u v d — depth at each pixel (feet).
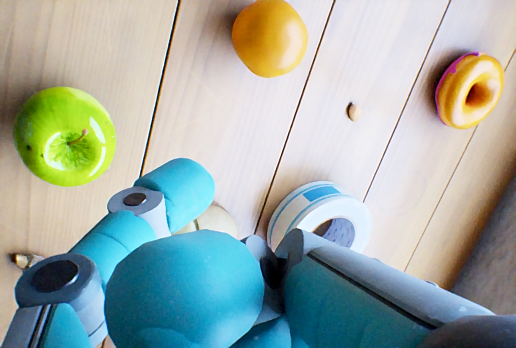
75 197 1.457
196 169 0.578
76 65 1.275
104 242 0.457
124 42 1.303
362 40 1.667
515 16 1.964
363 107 1.821
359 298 0.236
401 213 2.256
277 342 0.342
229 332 0.259
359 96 1.785
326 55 1.628
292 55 1.302
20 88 1.240
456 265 2.735
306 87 1.655
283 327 0.341
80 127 1.144
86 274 0.413
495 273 2.677
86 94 1.203
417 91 1.912
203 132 1.553
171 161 0.586
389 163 2.045
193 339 0.242
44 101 1.126
